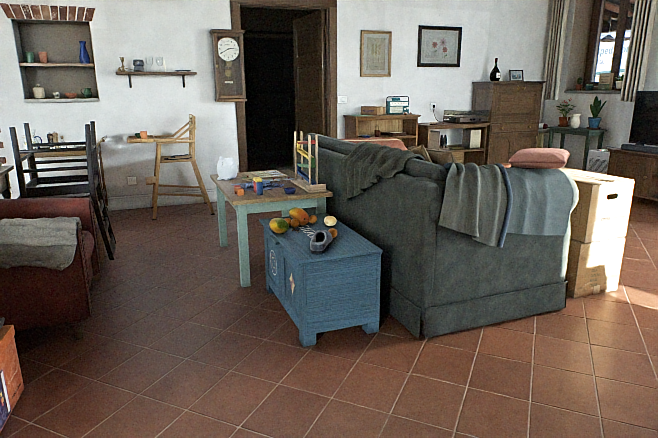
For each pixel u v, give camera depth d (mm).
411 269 2413
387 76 5817
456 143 6432
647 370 2156
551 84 6487
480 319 2515
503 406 1920
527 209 2418
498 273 2506
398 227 2497
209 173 5356
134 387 2059
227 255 3680
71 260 2269
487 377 2113
